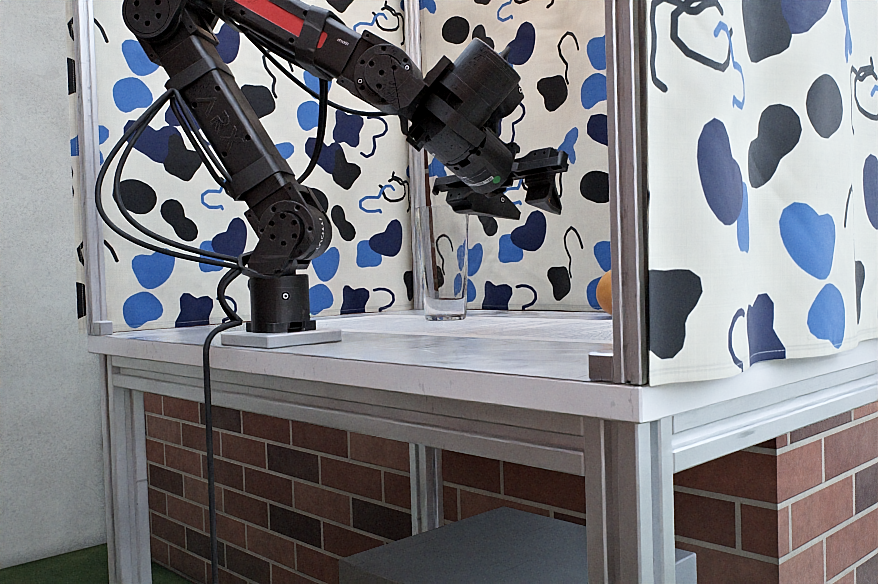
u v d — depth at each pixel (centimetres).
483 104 82.7
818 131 62.8
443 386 63.5
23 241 264.0
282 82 135.5
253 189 86.7
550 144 135.1
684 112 51.3
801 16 61.6
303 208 85.5
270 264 85.3
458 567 88.8
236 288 131.1
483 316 125.0
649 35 49.8
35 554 266.6
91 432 278.5
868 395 78.8
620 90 51.7
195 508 238.8
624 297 52.0
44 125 268.2
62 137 272.0
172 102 87.5
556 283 135.9
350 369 71.6
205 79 87.1
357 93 84.4
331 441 190.1
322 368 74.5
